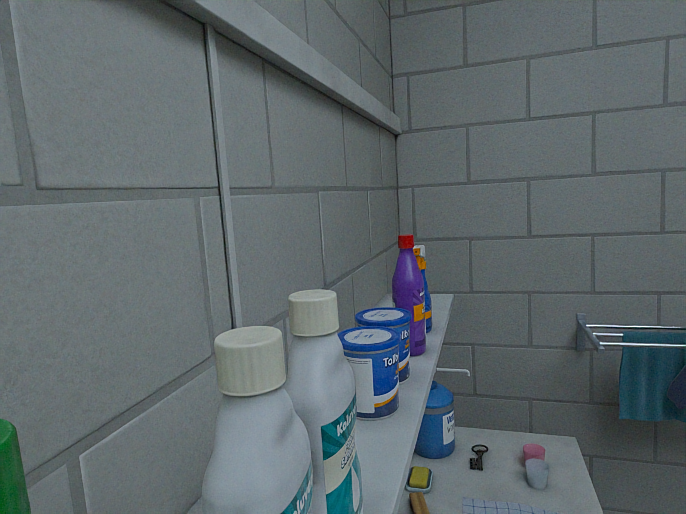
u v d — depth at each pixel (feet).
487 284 6.110
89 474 1.366
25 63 1.202
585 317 5.817
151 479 1.616
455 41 5.790
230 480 0.974
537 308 5.970
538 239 5.847
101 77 1.442
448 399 4.926
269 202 2.554
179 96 1.812
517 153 5.771
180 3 1.755
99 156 1.427
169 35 1.763
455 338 6.343
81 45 1.373
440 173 6.082
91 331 1.386
